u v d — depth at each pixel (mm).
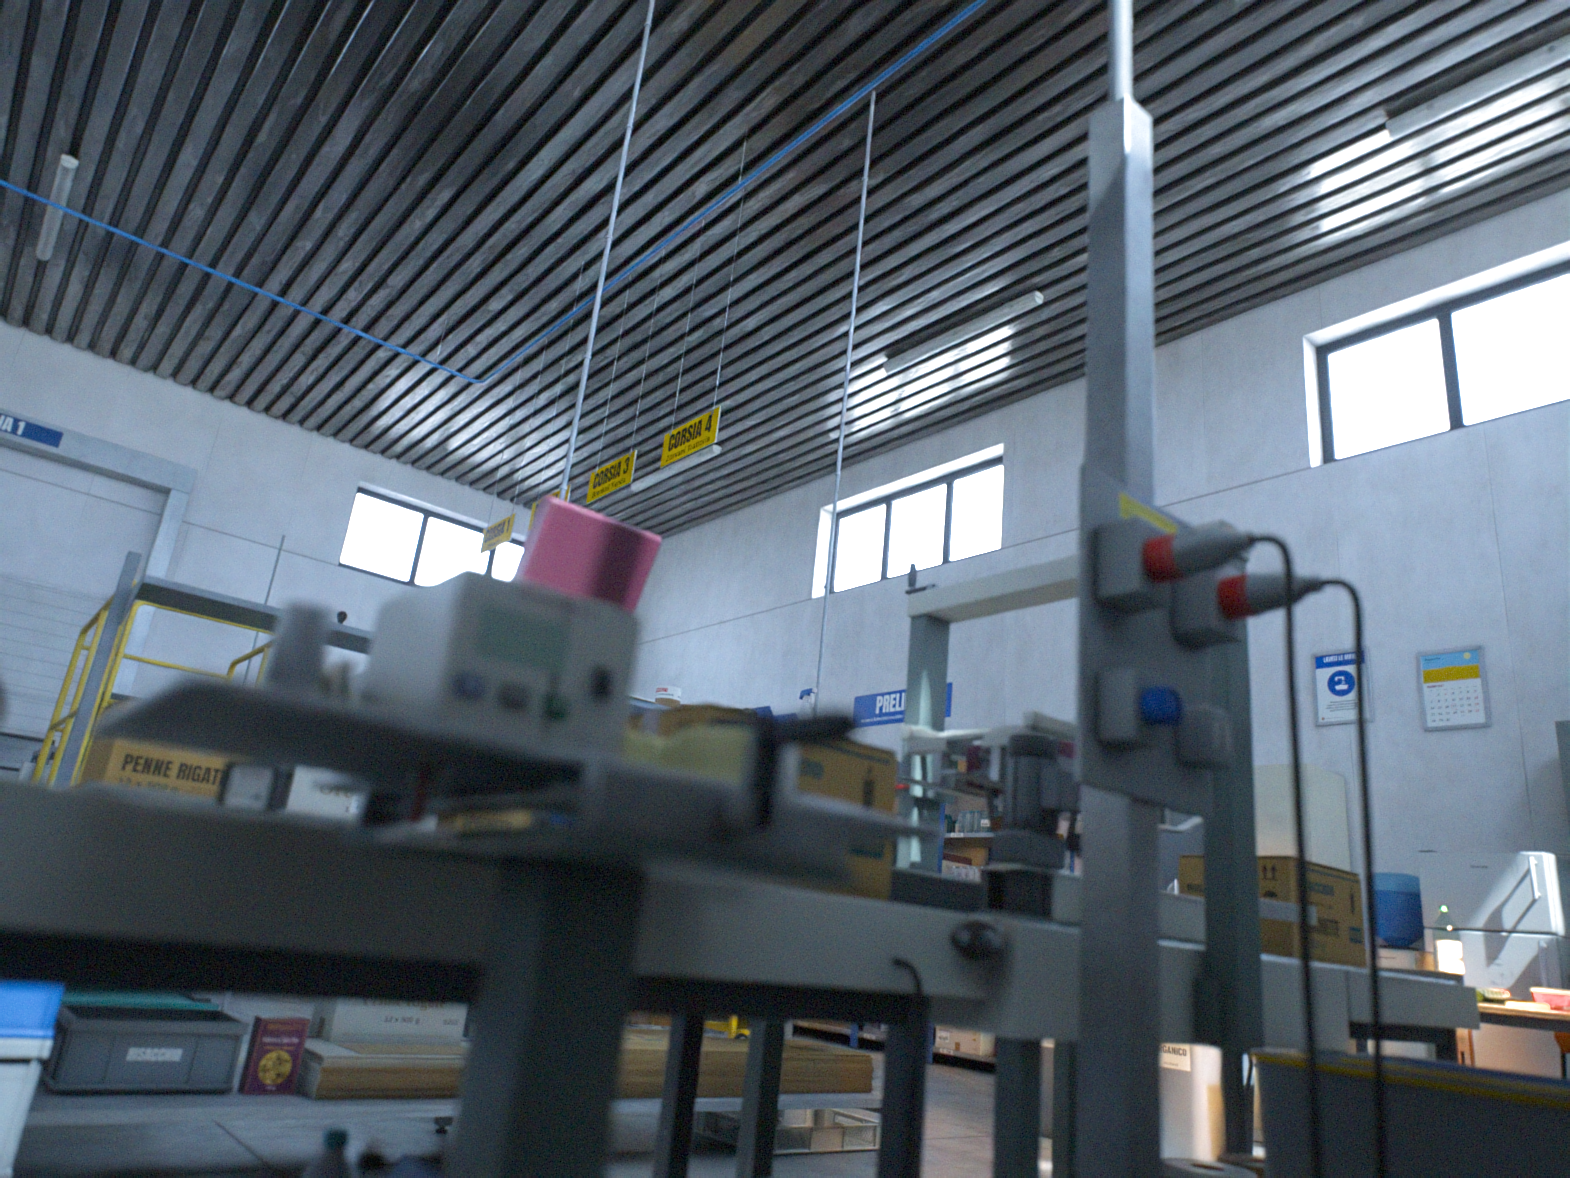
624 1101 3190
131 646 9666
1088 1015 1436
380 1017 3098
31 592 9383
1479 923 5004
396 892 1039
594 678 943
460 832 764
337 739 754
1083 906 1488
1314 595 6684
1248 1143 4329
